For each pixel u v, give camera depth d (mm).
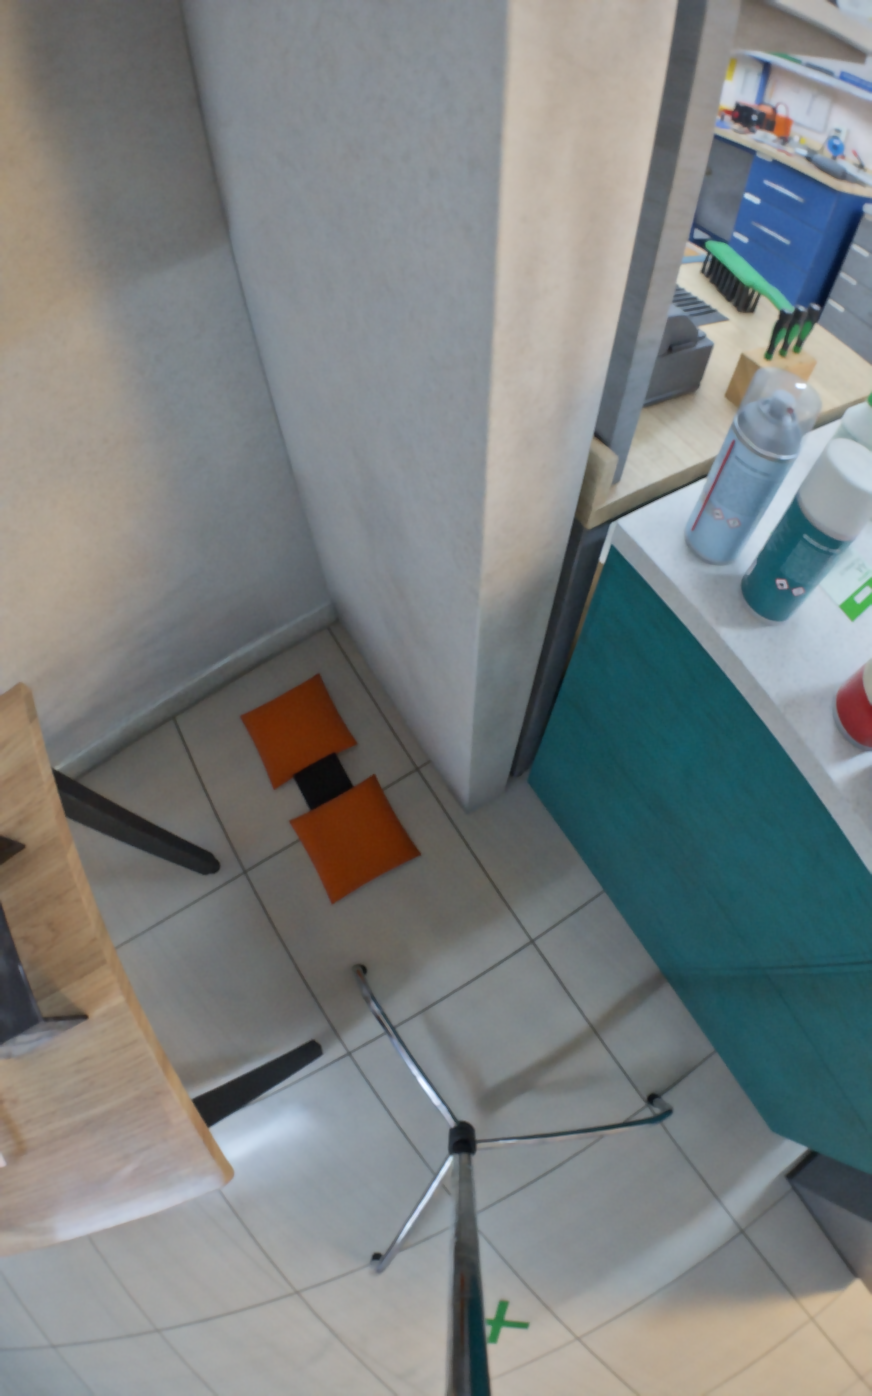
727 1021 889
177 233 522
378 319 384
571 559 610
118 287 538
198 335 675
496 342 290
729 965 775
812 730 432
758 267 1849
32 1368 593
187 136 409
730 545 465
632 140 195
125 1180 387
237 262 601
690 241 2215
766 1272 851
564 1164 1004
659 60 149
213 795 1306
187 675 1303
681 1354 767
